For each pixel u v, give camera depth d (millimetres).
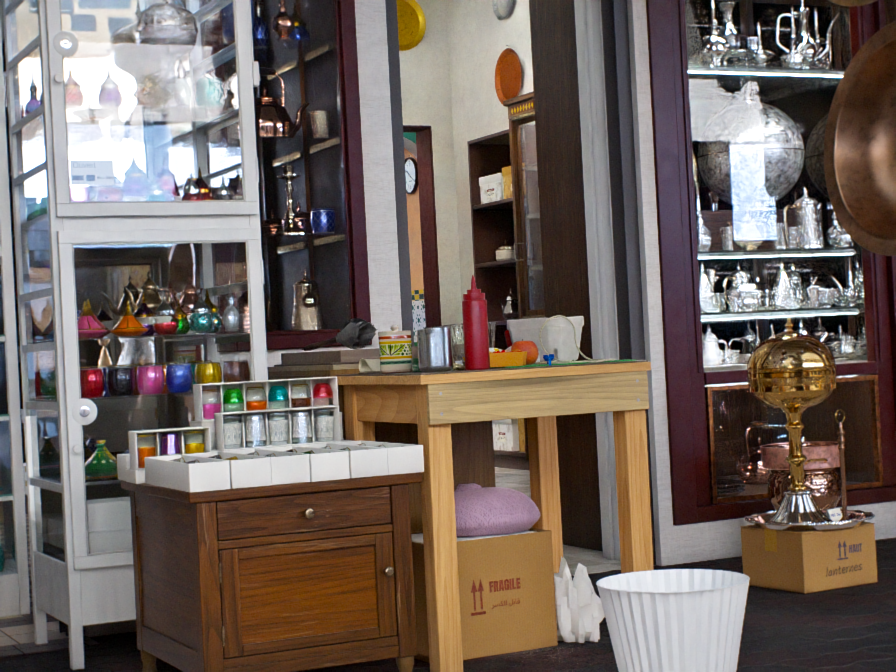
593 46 5293
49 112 3900
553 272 5755
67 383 3881
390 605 3492
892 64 2911
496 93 9832
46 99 3898
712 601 2925
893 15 3059
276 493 3377
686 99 5217
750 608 4266
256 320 4087
